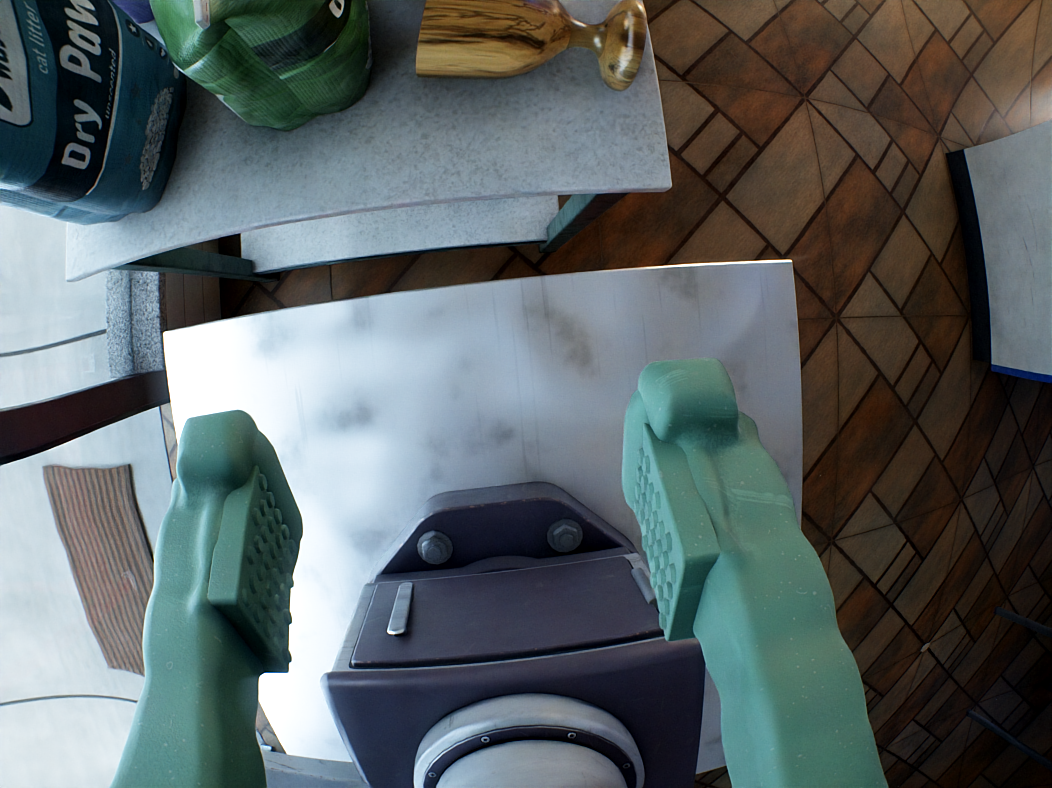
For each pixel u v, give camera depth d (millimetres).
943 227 1234
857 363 1250
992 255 1109
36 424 482
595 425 492
